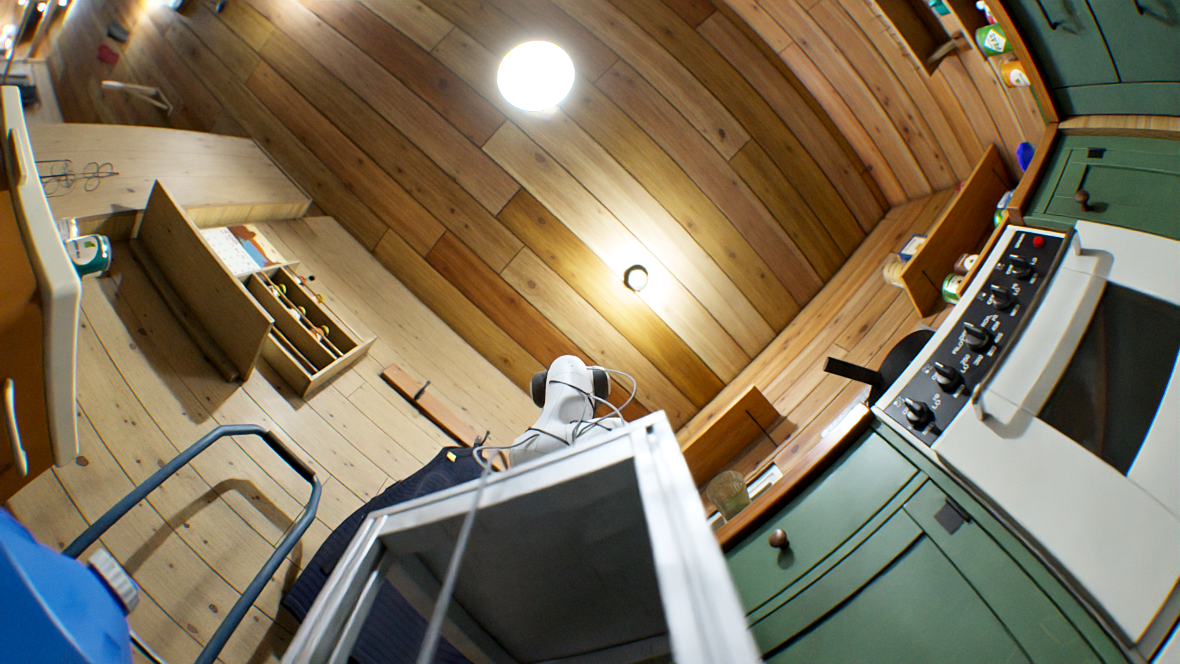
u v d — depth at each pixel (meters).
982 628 0.223
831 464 0.589
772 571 0.531
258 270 1.038
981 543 0.288
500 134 1.779
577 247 1.944
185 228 0.703
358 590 0.341
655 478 0.317
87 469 0.341
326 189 1.830
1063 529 0.189
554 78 1.457
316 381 0.995
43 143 0.342
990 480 0.312
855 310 1.650
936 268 1.191
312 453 0.874
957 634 0.245
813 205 1.868
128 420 0.479
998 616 0.213
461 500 0.410
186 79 1.527
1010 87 0.487
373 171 1.815
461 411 1.572
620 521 0.436
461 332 2.065
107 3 1.058
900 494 0.438
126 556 0.331
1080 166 0.330
